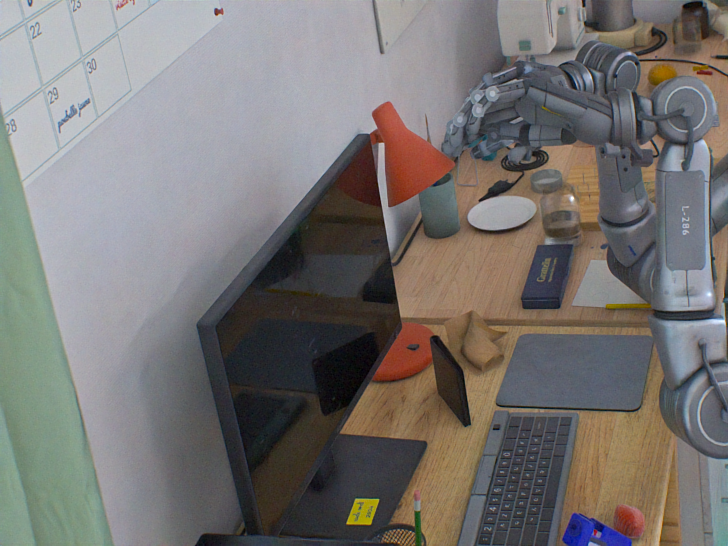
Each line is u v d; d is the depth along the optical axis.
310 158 1.994
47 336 0.883
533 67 1.651
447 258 2.283
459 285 2.187
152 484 1.519
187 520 1.600
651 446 1.703
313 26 2.013
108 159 1.436
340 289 1.678
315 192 1.622
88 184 1.397
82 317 1.382
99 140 1.419
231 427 1.417
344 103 2.137
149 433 1.514
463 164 2.639
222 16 1.711
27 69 1.288
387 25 2.322
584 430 1.761
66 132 1.352
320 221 1.618
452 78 2.752
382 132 1.817
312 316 1.598
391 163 1.810
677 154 1.441
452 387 1.819
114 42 1.445
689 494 2.110
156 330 1.533
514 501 1.630
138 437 1.490
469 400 1.875
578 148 2.607
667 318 1.454
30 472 0.903
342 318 1.684
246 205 1.774
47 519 0.921
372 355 1.782
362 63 2.222
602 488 1.645
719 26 3.012
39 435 0.899
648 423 1.749
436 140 2.634
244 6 1.776
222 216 1.703
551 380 1.876
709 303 1.449
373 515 1.655
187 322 1.607
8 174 0.839
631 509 1.539
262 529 1.478
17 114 1.271
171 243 1.571
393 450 1.774
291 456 1.545
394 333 1.862
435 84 2.633
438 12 2.660
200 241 1.643
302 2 1.972
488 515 1.613
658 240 1.466
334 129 2.093
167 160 1.564
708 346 1.449
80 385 1.377
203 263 1.650
